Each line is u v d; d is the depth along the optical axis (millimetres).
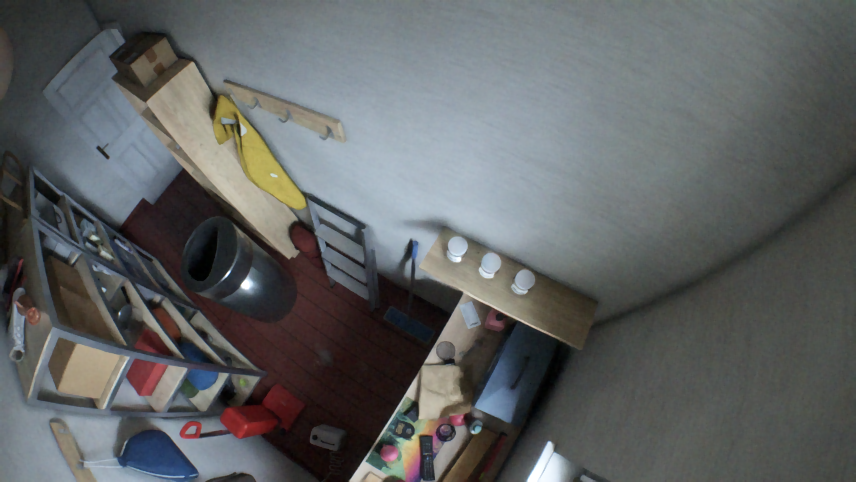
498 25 421
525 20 391
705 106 325
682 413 418
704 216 464
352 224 1689
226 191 1575
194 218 2739
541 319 938
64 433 397
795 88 201
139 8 878
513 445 1178
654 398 535
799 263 281
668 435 416
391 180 1029
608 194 580
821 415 122
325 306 2347
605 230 669
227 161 1492
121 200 2505
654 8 272
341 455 1786
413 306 2360
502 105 552
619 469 482
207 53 939
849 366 111
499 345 1369
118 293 1370
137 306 1344
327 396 2003
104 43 1493
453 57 516
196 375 1395
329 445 1649
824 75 152
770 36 187
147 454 686
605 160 520
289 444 1795
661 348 620
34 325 459
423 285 1966
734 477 206
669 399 483
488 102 564
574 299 967
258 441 1639
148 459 669
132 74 921
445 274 1016
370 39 568
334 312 2325
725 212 424
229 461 1191
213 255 1857
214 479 920
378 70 635
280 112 999
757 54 217
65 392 528
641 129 426
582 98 449
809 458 101
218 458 1144
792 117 229
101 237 1562
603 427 660
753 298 377
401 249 1585
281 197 1604
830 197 230
